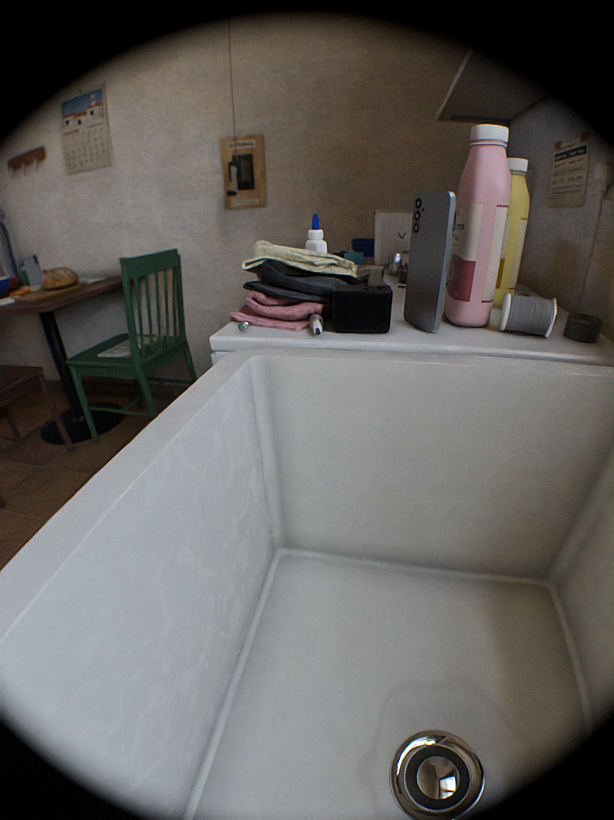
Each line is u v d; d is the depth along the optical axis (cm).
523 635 40.4
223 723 33.9
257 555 44.5
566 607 41.6
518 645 39.4
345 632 42.4
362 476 44.2
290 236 165.4
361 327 47.2
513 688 35.3
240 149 149.2
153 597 23.3
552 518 41.6
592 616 36.1
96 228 180.0
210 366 210.1
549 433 36.7
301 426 42.5
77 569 16.9
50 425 200.1
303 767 30.5
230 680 37.1
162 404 220.4
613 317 55.8
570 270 71.1
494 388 35.7
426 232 43.9
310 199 155.5
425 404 38.1
